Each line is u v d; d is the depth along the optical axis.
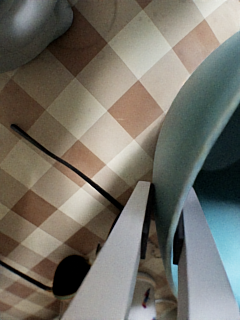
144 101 0.160
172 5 0.131
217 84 0.052
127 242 0.058
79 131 0.165
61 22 0.116
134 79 0.152
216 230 0.159
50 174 0.180
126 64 0.146
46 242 0.217
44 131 0.162
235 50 0.052
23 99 0.148
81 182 0.187
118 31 0.135
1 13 0.066
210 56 0.075
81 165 0.180
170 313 0.327
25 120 0.156
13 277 0.240
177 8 0.132
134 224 0.065
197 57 0.149
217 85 0.052
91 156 0.177
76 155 0.175
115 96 0.156
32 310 0.282
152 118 0.168
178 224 0.066
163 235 0.067
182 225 0.065
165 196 0.065
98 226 0.215
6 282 0.244
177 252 0.063
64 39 0.134
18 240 0.212
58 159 0.142
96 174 0.185
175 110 0.079
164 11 0.132
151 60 0.147
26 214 0.197
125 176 0.190
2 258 0.223
